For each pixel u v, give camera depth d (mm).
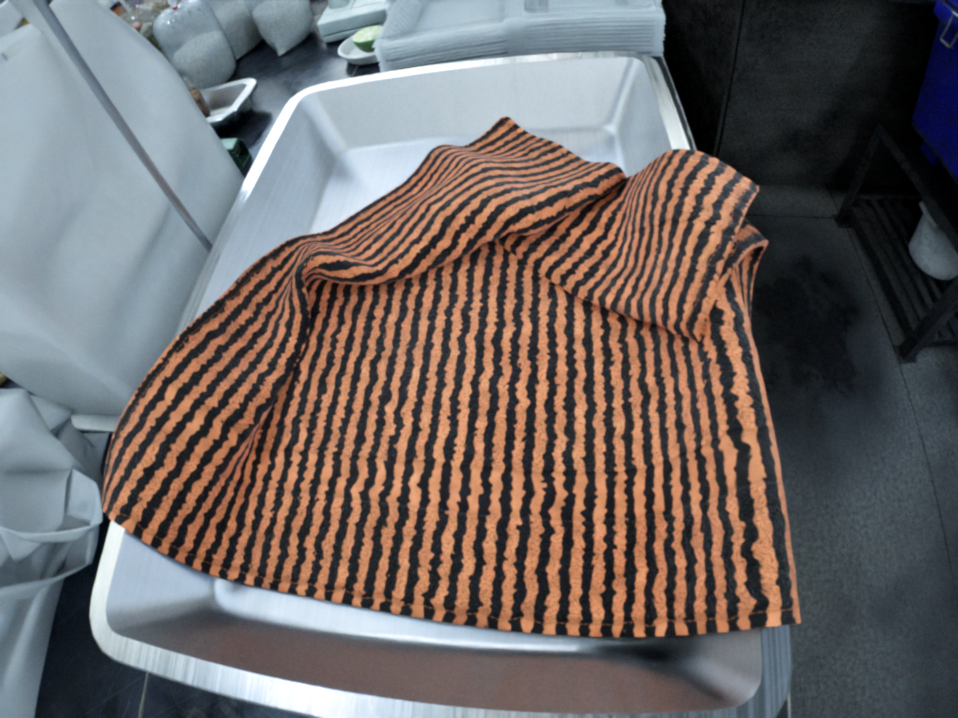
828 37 1072
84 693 240
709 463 219
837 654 880
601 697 176
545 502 263
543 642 230
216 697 236
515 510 264
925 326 1085
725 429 214
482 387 305
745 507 192
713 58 1266
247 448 301
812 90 1215
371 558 261
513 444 283
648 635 208
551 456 276
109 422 340
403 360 324
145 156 276
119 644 200
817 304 1338
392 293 354
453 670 206
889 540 976
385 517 272
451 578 250
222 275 327
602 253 334
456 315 335
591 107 413
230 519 281
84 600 274
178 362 283
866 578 947
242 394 296
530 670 206
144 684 242
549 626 230
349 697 180
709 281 243
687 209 270
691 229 263
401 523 269
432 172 402
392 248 355
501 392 301
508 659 219
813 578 978
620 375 291
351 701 179
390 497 278
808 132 1336
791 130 1339
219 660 195
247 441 295
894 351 1216
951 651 808
